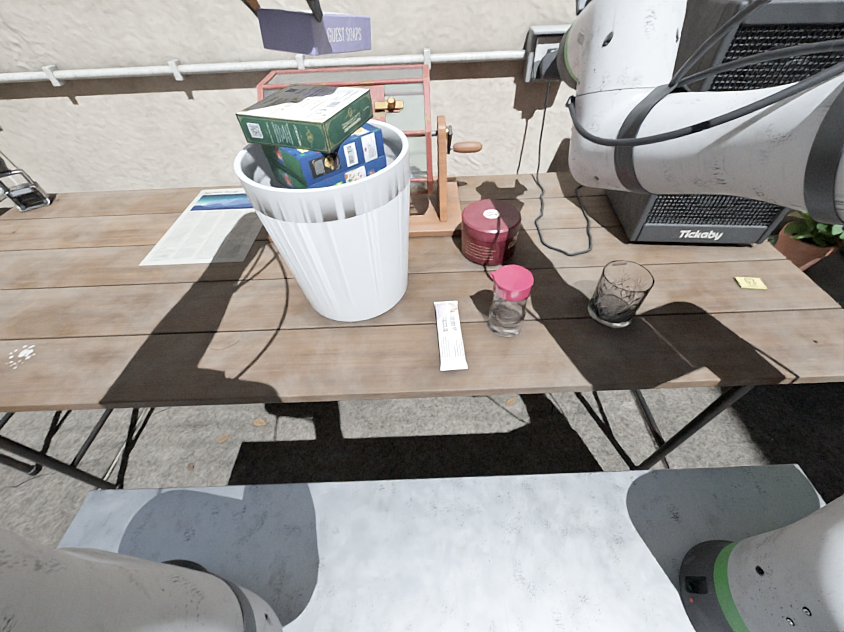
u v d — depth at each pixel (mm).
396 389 552
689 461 1162
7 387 576
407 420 1291
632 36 371
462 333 625
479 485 578
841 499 378
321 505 564
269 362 595
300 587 494
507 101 946
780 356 572
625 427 1249
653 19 362
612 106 401
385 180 468
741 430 1227
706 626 436
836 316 625
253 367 589
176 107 936
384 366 582
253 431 1278
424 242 811
